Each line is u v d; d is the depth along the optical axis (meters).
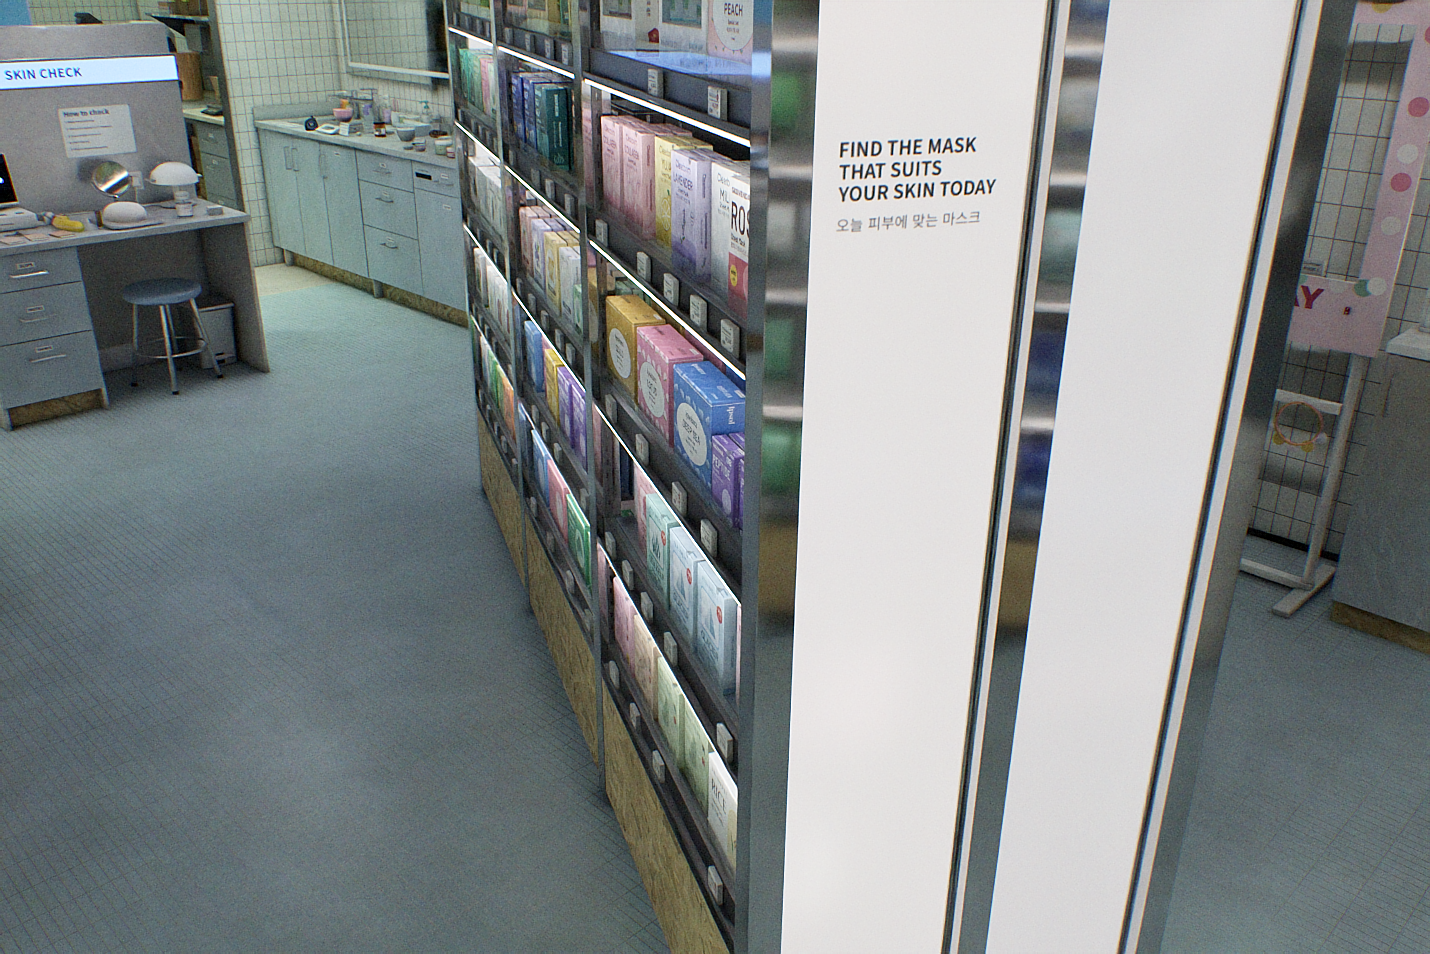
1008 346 1.570
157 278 5.687
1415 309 3.584
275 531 4.095
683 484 1.878
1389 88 3.473
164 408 5.206
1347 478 3.861
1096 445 1.688
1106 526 1.753
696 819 2.074
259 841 2.653
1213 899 2.516
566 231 2.806
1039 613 1.775
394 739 3.006
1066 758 1.914
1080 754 1.921
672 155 1.767
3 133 5.073
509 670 3.304
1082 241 1.550
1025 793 1.914
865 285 1.470
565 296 2.644
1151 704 1.932
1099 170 1.518
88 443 4.822
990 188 1.476
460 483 4.487
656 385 2.006
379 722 3.073
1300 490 3.980
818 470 1.550
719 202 1.651
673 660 2.037
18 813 2.732
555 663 3.235
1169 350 1.667
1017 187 1.488
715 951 1.977
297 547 3.985
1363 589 3.470
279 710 3.118
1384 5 3.135
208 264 5.802
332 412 5.180
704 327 1.660
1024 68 1.430
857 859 1.845
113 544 3.992
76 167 5.311
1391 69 3.456
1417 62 3.117
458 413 5.184
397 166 6.334
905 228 1.458
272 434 4.933
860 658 1.694
